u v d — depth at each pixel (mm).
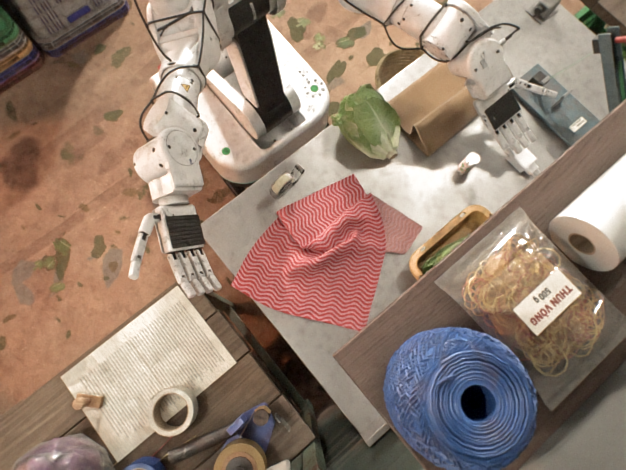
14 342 1724
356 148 1089
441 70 1131
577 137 1083
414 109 1103
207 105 1558
